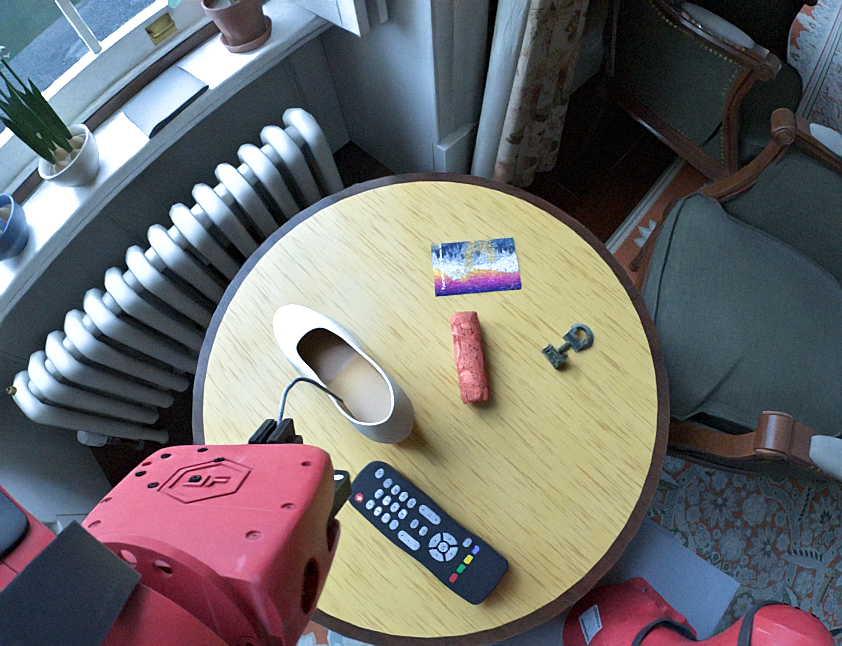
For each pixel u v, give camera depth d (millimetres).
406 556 463
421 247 596
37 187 701
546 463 489
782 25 905
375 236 607
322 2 727
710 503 971
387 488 467
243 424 527
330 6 721
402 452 505
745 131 866
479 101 1003
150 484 159
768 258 733
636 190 1299
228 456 189
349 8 687
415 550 442
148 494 151
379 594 449
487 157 1065
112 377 810
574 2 757
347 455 508
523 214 604
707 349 682
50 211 673
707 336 689
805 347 662
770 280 711
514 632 425
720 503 968
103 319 711
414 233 604
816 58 1537
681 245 769
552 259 578
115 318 732
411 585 451
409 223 610
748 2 924
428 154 1108
